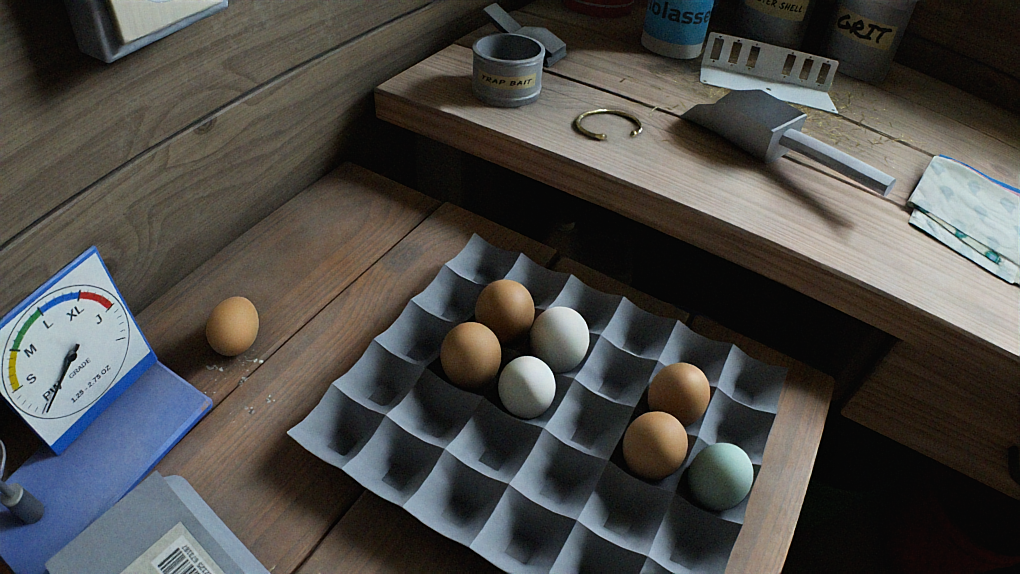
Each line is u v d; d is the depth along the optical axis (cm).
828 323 117.0
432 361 43.2
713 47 75.0
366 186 62.0
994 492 89.4
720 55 68.8
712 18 83.4
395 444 39.5
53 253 38.7
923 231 50.1
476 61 57.8
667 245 128.4
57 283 32.7
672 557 36.2
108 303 37.1
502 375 40.7
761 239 47.5
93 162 39.0
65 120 35.5
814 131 61.3
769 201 51.1
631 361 45.1
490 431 41.1
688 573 34.1
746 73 69.6
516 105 59.5
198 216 50.5
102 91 37.2
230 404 42.5
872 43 69.4
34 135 33.8
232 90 47.9
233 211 54.1
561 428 41.2
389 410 40.0
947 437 49.3
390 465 39.6
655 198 50.8
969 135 65.9
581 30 75.4
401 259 54.5
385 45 62.8
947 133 65.3
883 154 59.5
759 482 40.6
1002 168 60.9
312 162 61.1
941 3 71.9
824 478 104.8
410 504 35.6
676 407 39.5
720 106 55.2
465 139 58.5
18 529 32.5
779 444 42.9
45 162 35.4
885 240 48.6
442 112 58.1
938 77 78.4
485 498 37.4
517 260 51.2
